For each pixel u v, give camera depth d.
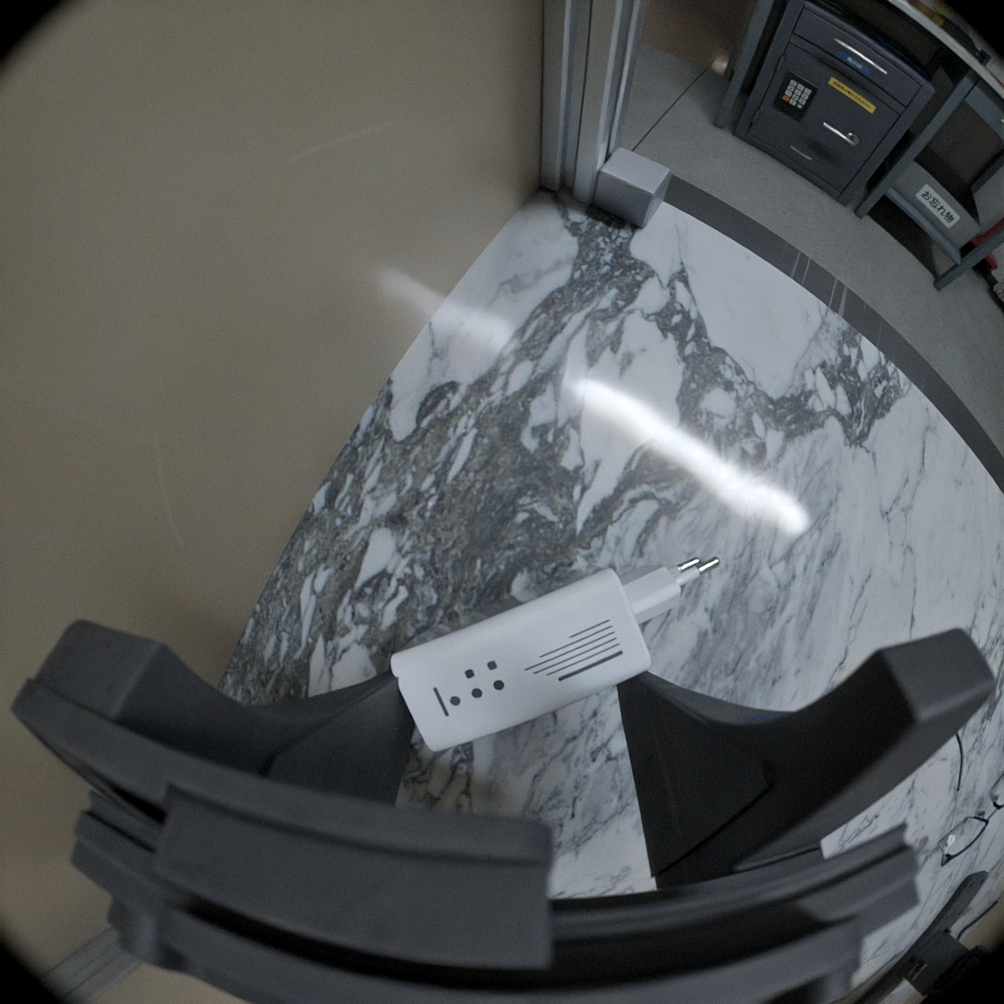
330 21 0.050
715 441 0.181
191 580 0.128
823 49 0.496
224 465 0.120
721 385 0.183
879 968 0.116
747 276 0.189
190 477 0.107
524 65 0.114
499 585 0.178
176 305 0.074
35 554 0.061
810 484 0.176
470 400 0.188
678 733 0.085
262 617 0.181
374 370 0.175
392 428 0.188
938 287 0.911
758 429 0.180
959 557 0.166
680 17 1.146
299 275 0.105
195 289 0.076
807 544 0.173
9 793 0.051
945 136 0.575
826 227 0.962
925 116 0.578
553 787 0.167
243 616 0.176
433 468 0.185
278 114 0.062
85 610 0.083
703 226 0.194
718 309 0.188
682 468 0.180
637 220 0.189
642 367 0.186
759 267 0.190
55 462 0.060
